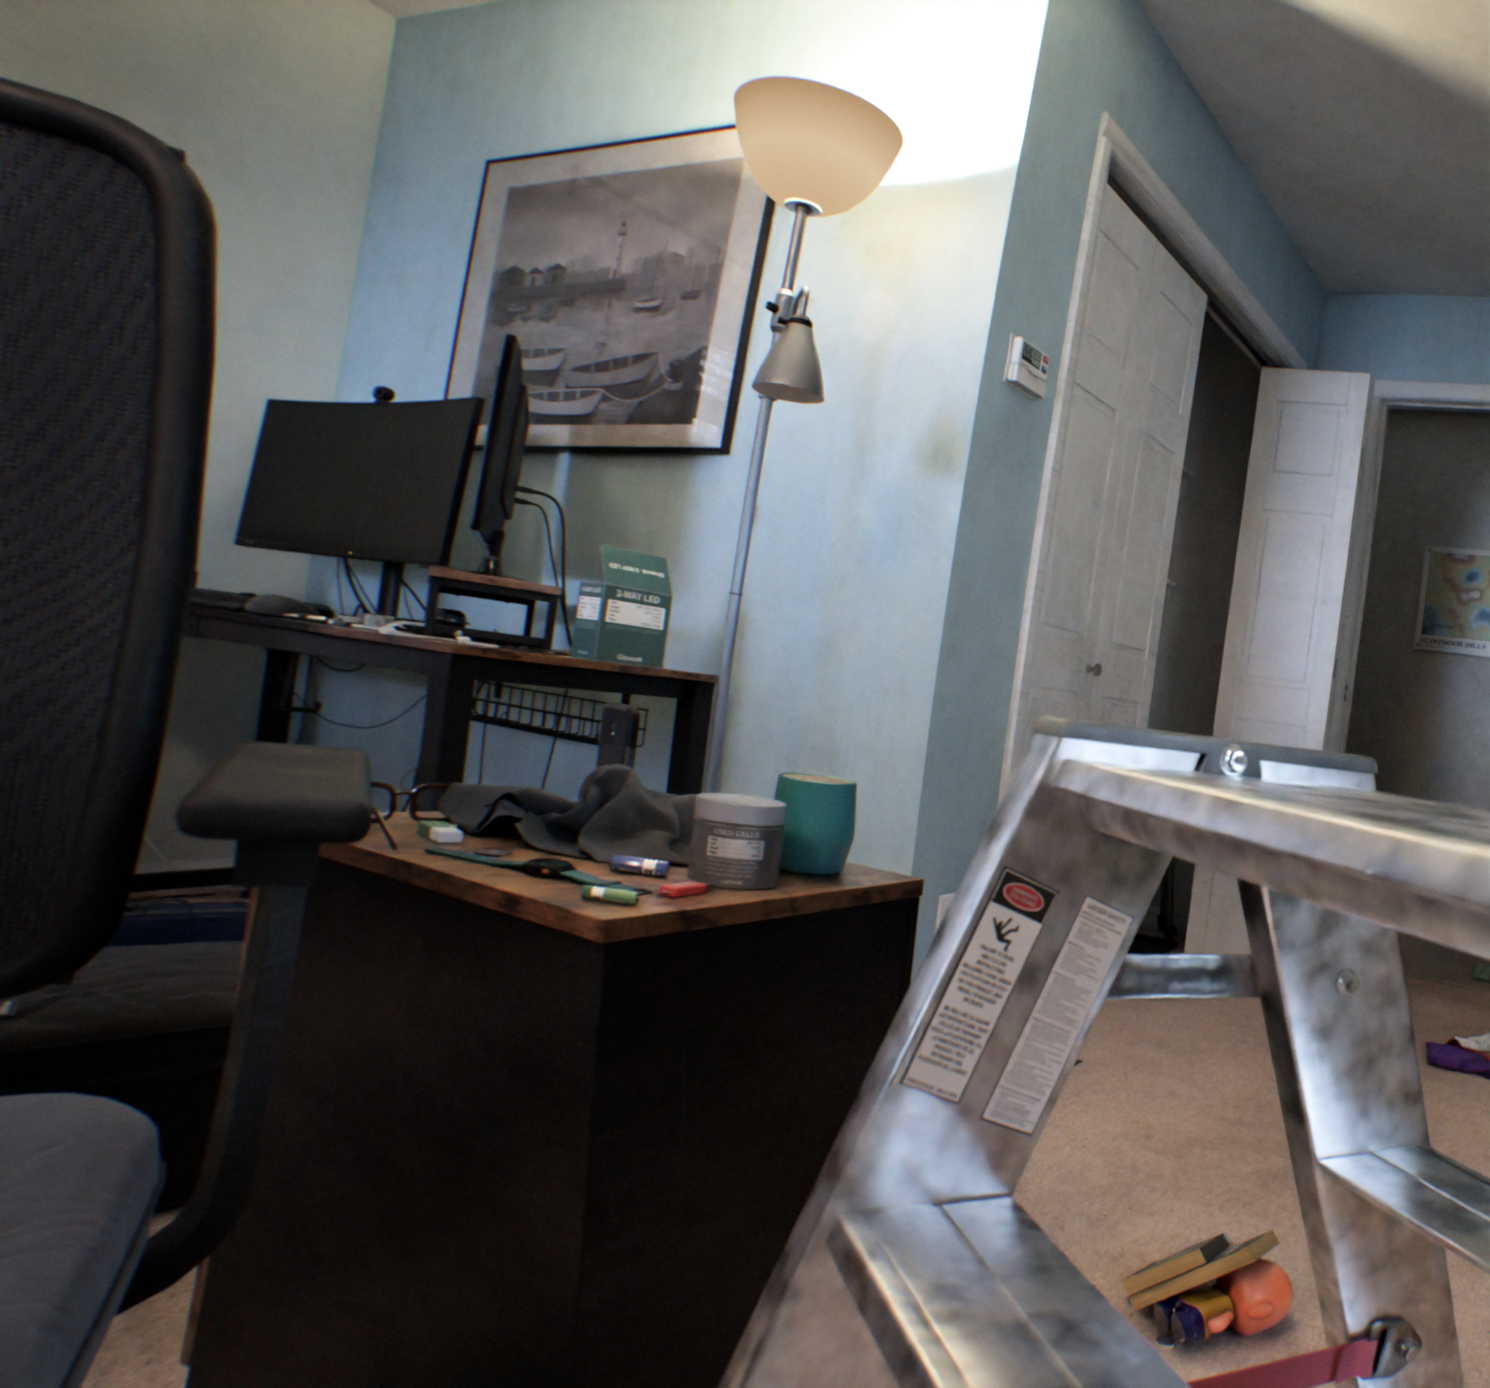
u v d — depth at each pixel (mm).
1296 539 3692
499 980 795
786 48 2312
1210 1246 1405
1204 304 3143
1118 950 566
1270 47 2567
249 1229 882
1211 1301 1342
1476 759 5212
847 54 2253
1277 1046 647
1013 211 2103
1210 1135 2095
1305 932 631
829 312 2216
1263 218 3383
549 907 774
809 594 2186
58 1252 443
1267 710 3688
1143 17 2475
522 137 2583
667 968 819
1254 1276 1370
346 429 2381
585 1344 764
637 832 1031
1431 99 2701
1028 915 537
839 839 1070
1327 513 3672
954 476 2092
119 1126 544
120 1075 1205
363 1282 833
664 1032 820
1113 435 2733
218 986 1330
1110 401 2685
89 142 595
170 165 602
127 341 595
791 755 2179
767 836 954
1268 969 633
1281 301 3635
